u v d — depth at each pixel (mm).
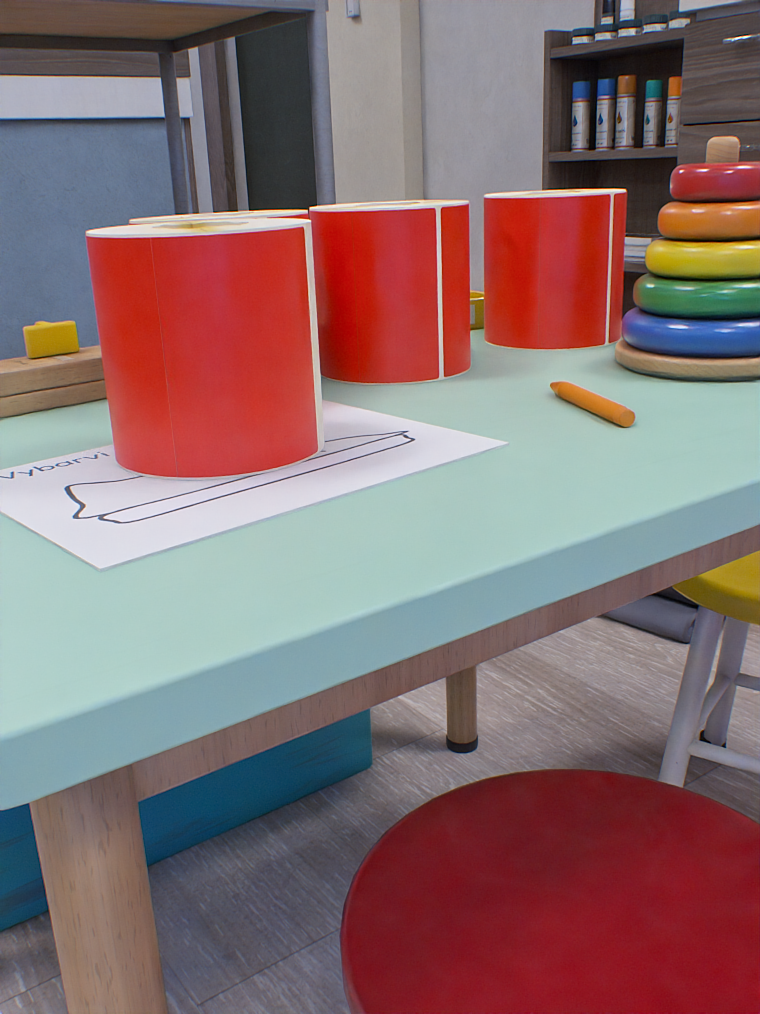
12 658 279
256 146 4702
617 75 2895
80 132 2539
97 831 298
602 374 608
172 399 418
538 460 441
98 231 431
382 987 405
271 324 419
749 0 1975
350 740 989
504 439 476
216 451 425
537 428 493
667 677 1168
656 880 461
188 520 381
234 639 285
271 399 428
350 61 3813
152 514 389
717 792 955
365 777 1002
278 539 360
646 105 2675
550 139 2904
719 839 485
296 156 4438
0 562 350
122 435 441
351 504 394
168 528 373
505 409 533
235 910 830
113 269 410
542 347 688
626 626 1298
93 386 592
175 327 407
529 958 419
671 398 542
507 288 689
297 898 840
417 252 579
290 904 834
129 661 275
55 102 2461
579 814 509
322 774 979
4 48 1437
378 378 603
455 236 592
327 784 986
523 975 410
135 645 284
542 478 416
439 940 430
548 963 416
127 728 261
